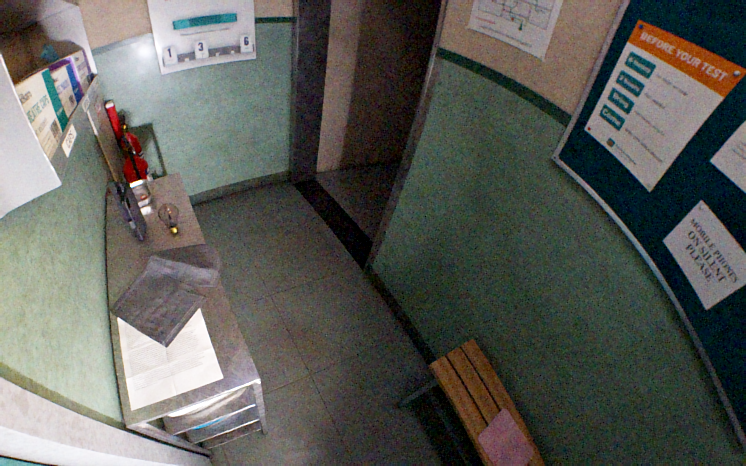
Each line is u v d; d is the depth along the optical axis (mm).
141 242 790
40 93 212
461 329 1122
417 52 1562
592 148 345
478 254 909
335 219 2055
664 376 270
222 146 1871
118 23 920
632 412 378
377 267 1620
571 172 441
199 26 1102
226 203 2187
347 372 1442
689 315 185
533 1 231
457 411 890
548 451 736
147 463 564
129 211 688
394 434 1264
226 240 1959
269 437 1286
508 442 797
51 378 340
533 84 417
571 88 315
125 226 835
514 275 780
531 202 620
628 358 398
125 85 1250
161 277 712
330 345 1525
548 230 597
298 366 1468
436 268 1161
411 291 1392
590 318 523
